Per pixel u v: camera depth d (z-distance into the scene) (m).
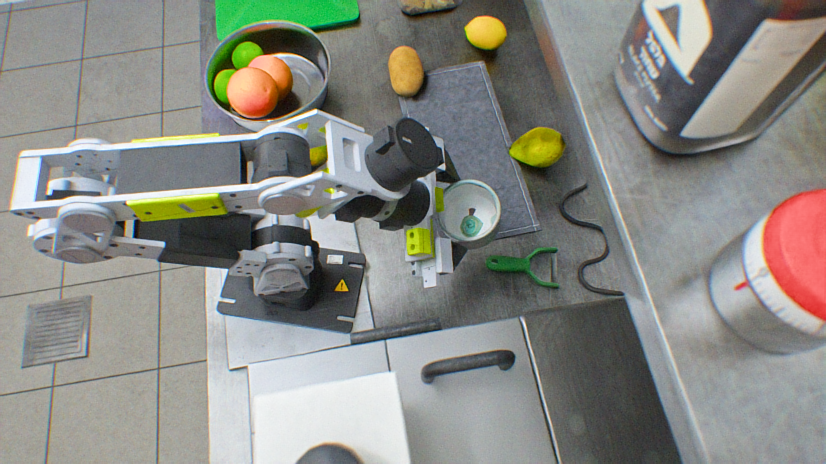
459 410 0.449
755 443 0.251
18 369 1.749
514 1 1.094
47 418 1.685
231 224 0.670
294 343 0.824
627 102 0.322
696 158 0.311
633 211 0.299
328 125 0.545
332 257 0.866
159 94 2.165
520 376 0.458
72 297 1.839
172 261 0.637
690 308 0.277
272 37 1.026
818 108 0.321
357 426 0.329
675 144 0.302
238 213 0.681
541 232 0.893
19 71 2.239
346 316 0.834
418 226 0.663
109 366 1.742
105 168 0.560
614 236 0.309
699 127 0.284
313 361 0.470
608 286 0.853
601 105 0.328
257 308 0.838
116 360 1.749
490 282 0.862
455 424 0.445
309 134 0.563
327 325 0.823
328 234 0.894
